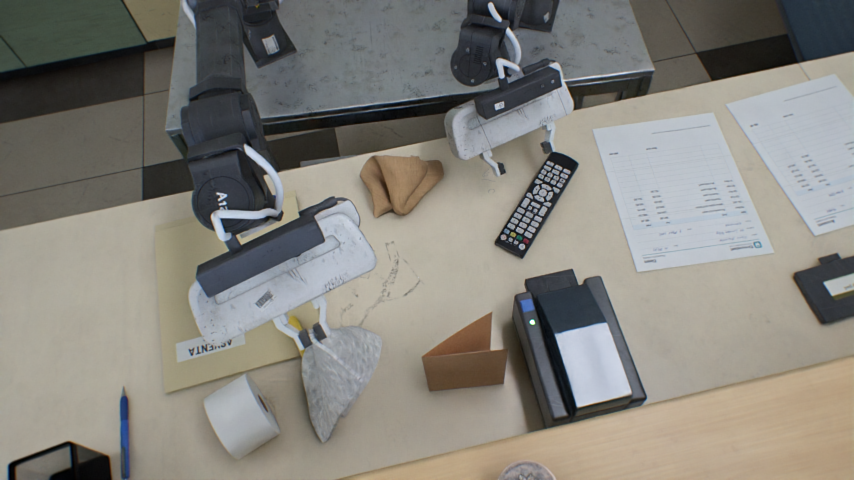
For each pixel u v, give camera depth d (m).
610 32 1.213
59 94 2.232
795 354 0.916
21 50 2.112
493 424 0.891
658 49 2.190
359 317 0.978
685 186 1.059
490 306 0.976
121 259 1.049
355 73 1.196
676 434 0.547
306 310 0.978
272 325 0.969
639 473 0.533
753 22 2.228
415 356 0.944
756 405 0.555
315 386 0.904
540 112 0.996
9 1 1.958
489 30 0.908
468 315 0.971
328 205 0.714
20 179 2.062
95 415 0.926
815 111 1.120
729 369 0.911
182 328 0.975
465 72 0.906
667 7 2.284
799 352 0.917
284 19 1.275
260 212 0.626
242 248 0.634
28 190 2.040
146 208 1.095
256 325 0.698
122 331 0.987
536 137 1.125
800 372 0.567
